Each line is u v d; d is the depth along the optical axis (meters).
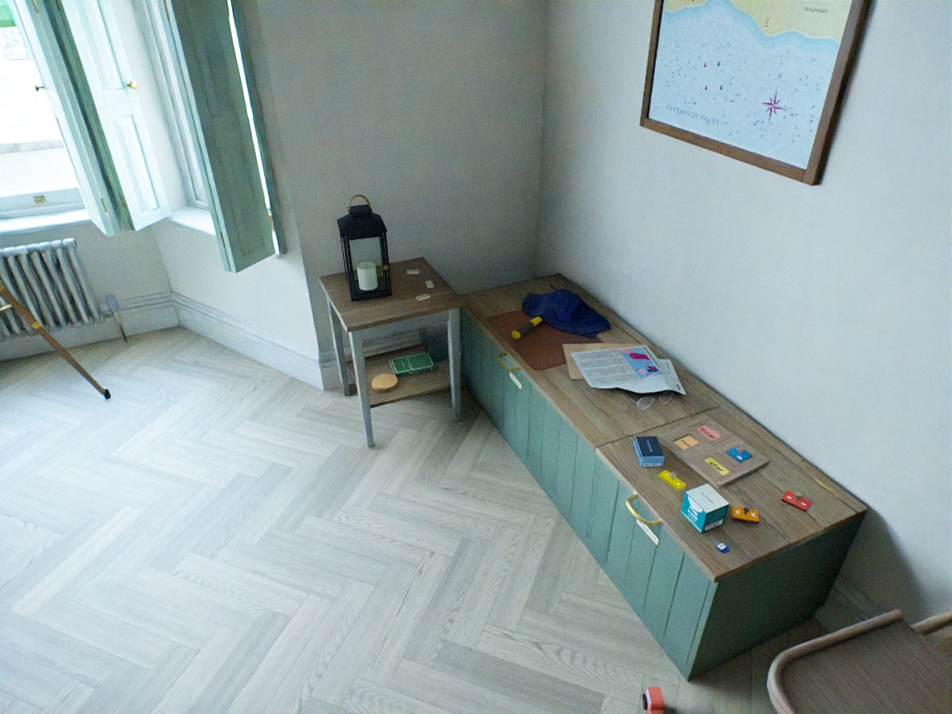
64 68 2.329
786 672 0.935
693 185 1.898
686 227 1.969
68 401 2.746
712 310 1.950
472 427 2.571
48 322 2.921
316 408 2.687
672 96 1.877
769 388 1.811
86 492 2.284
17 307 2.340
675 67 1.838
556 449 2.048
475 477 2.329
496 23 2.333
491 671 1.705
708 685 1.667
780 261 1.671
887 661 0.948
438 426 2.578
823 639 0.963
